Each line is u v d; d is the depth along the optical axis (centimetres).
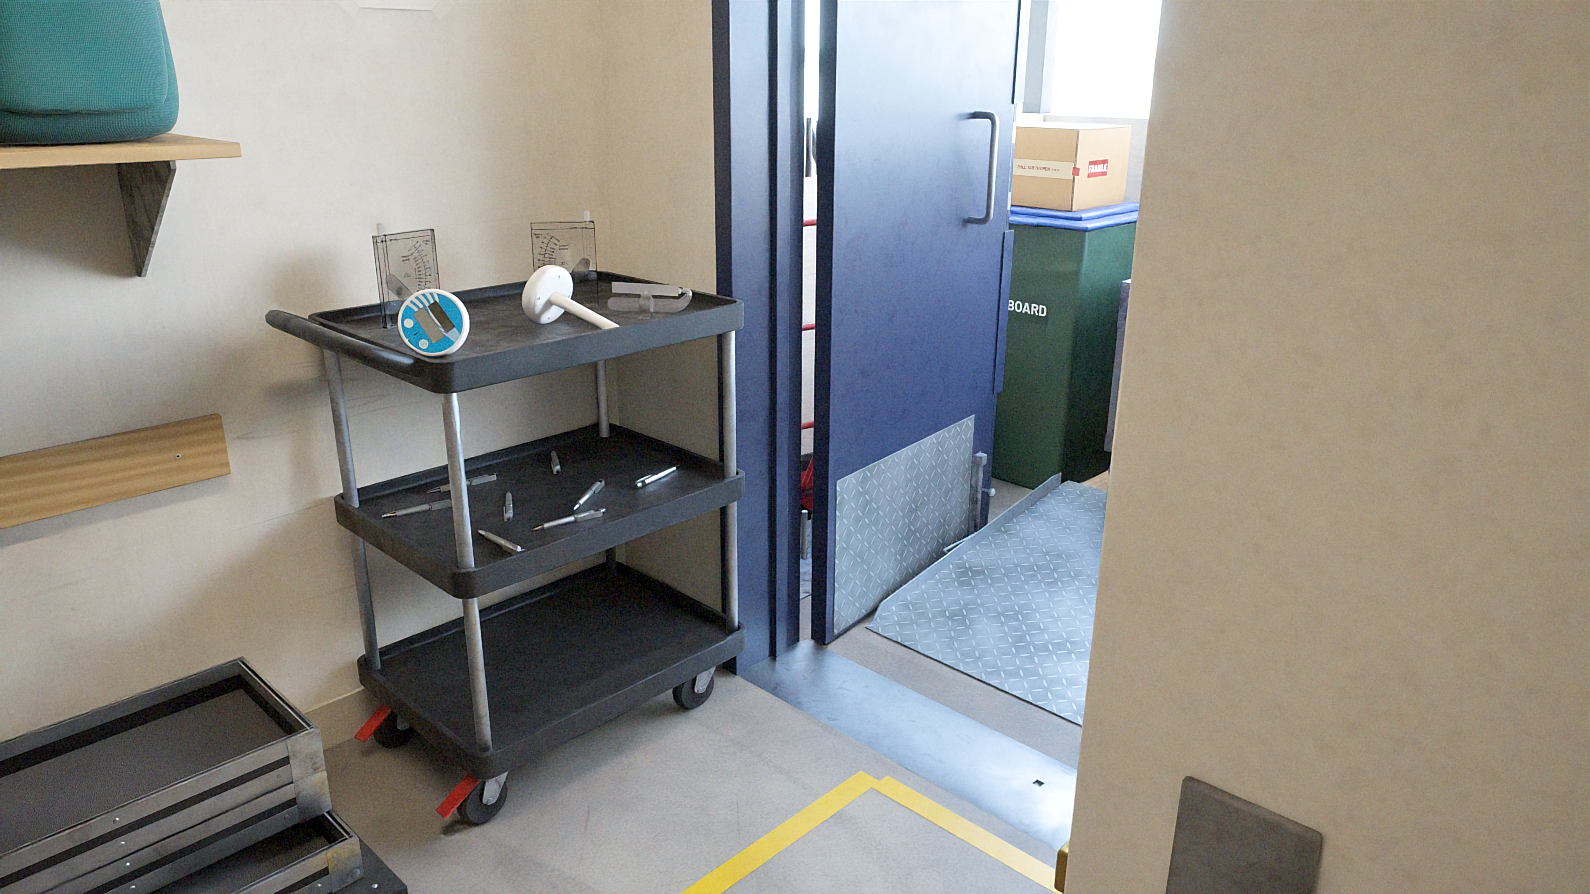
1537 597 28.5
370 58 193.0
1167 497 34.9
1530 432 27.7
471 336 187.1
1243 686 34.7
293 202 189.1
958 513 295.6
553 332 190.3
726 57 201.5
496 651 222.4
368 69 193.1
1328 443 31.2
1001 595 271.7
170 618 190.2
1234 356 32.4
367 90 193.9
